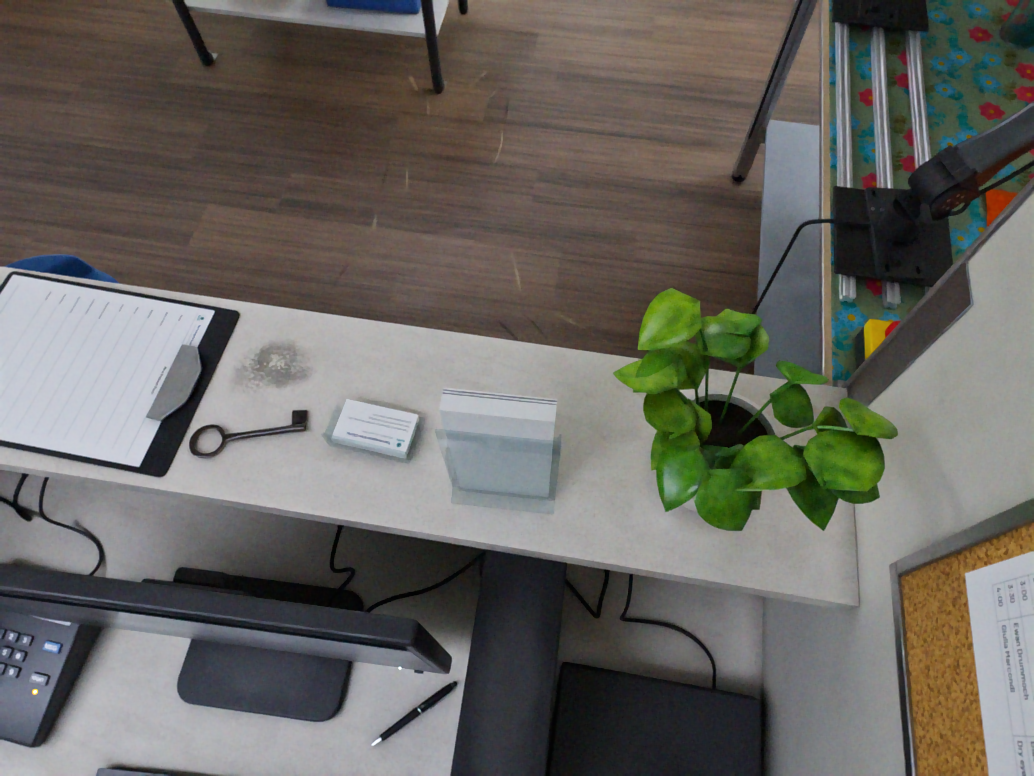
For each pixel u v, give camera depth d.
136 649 1.018
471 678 0.729
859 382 0.804
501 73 2.646
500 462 0.690
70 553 1.082
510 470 0.707
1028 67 1.378
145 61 2.679
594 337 2.114
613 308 2.162
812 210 2.034
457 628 1.028
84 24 2.776
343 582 1.059
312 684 0.984
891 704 0.634
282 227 2.312
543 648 0.743
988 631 0.492
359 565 1.071
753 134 2.209
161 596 0.637
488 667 0.734
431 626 1.029
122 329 0.875
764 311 1.876
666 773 0.891
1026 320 0.521
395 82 2.626
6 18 2.791
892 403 0.718
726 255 2.252
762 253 1.964
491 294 2.187
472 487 0.772
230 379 0.847
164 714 0.979
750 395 0.834
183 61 2.679
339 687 0.982
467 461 0.698
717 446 0.645
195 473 0.792
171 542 1.088
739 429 0.720
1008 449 0.520
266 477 0.789
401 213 2.338
